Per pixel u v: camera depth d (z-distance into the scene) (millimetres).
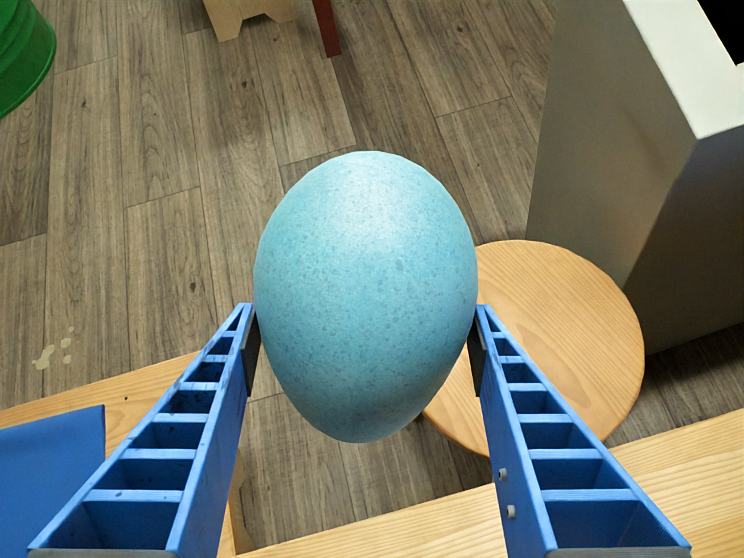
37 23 1838
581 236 929
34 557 96
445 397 757
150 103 1732
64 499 765
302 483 1174
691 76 571
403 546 416
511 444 124
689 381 1165
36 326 1427
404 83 1633
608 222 816
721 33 846
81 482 772
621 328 768
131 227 1528
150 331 1379
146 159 1631
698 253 813
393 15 1768
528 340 777
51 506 763
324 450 1199
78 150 1683
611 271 860
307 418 158
